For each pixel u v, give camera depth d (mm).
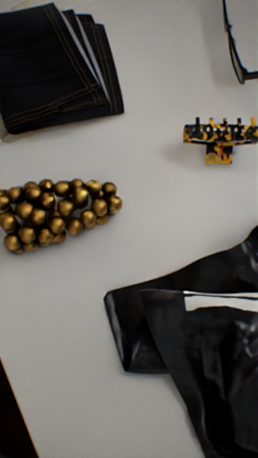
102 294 825
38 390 788
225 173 874
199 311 749
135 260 838
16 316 818
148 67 930
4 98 886
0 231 855
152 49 939
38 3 969
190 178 873
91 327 812
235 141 889
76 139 895
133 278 831
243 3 961
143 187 870
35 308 821
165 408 778
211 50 936
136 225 853
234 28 947
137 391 785
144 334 791
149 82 922
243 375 727
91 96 899
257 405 722
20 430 1636
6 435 1633
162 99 912
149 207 861
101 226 854
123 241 847
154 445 765
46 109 881
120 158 885
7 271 837
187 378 778
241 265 785
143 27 951
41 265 839
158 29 950
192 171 876
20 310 820
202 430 763
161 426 772
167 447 764
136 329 793
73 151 890
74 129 900
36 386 790
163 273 832
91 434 771
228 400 738
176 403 780
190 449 763
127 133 897
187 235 847
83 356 800
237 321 736
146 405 780
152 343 787
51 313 818
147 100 912
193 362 776
